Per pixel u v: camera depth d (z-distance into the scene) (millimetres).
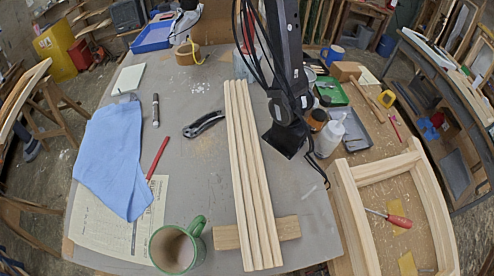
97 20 1799
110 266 250
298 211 363
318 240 325
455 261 219
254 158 374
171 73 617
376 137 576
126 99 441
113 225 307
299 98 346
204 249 287
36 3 912
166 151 431
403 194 446
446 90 974
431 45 1128
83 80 1951
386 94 641
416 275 282
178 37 478
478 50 1589
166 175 394
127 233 303
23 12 807
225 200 371
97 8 1651
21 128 969
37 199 899
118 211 311
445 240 290
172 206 354
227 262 296
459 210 793
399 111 1817
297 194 385
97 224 299
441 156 1187
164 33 831
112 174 371
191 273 276
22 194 849
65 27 1534
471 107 704
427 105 1616
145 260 277
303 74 325
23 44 1195
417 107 1512
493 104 1487
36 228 729
